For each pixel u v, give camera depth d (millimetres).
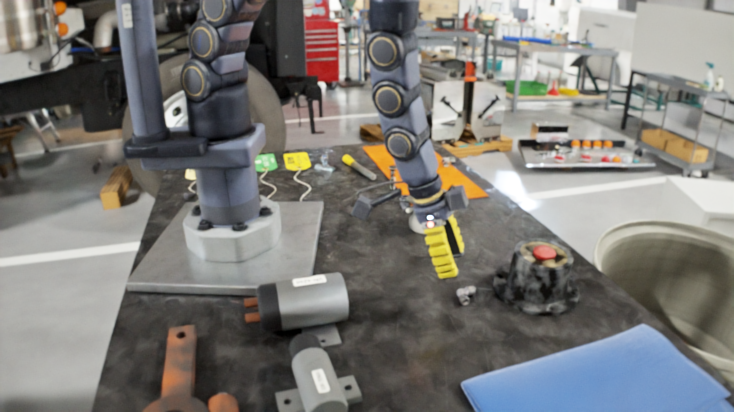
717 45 3647
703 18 3737
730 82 3587
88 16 2802
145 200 3337
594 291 639
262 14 3108
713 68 3406
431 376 503
